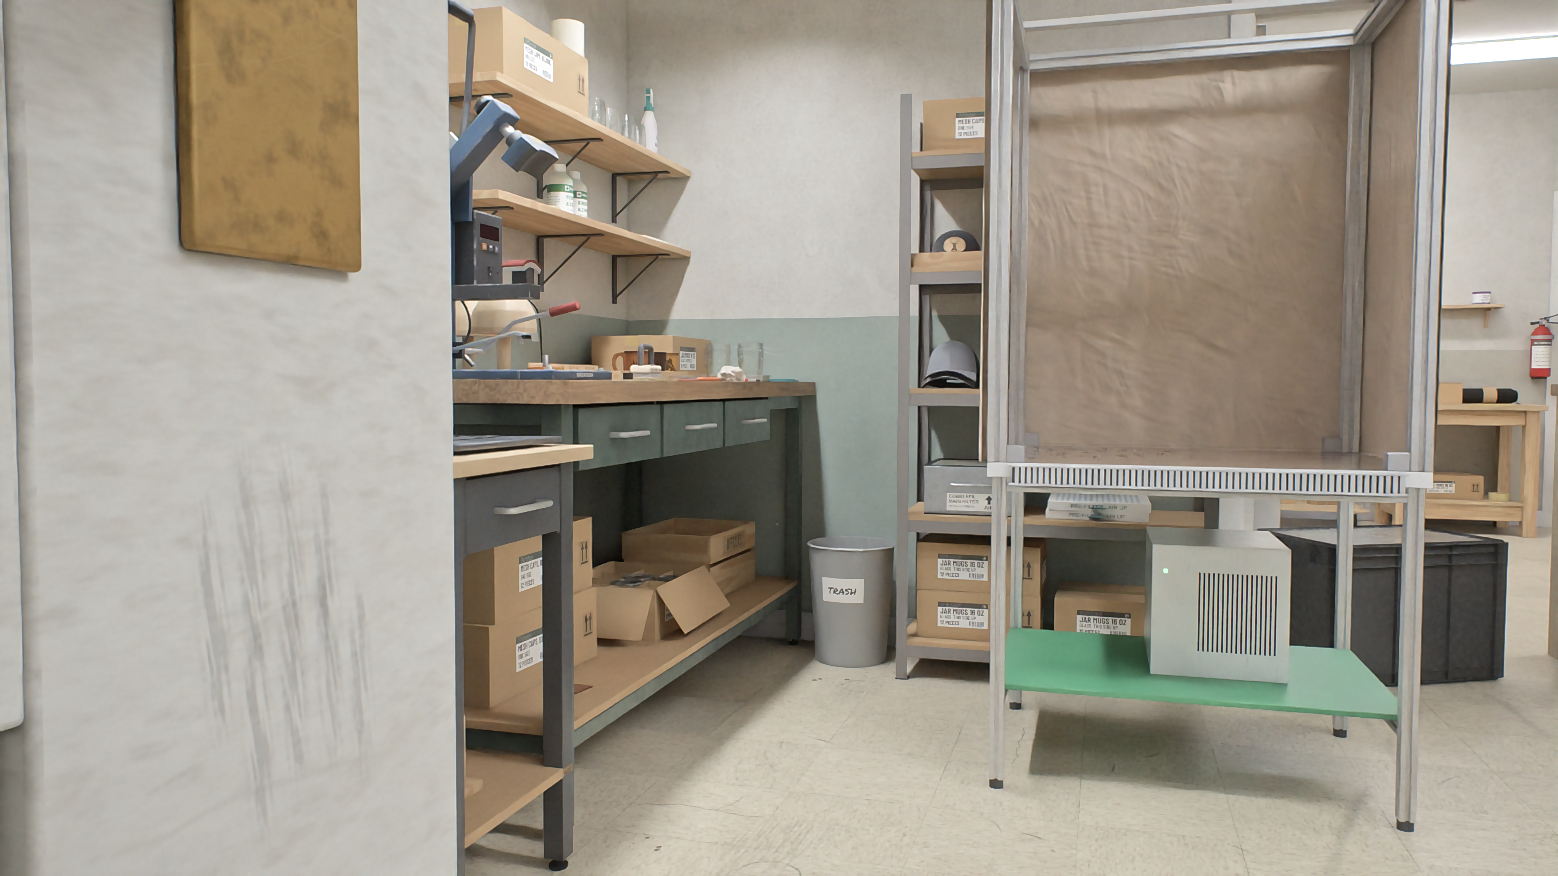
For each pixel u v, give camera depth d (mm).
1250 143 2843
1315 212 2802
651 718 2928
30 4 176
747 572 3644
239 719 219
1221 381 2878
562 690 1990
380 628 259
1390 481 2154
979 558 3298
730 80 3805
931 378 3417
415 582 271
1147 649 2678
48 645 181
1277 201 2829
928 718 2936
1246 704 2310
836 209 3720
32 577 178
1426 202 2142
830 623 3460
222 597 215
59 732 183
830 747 2699
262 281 223
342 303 245
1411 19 2410
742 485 3858
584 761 2595
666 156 3884
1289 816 2285
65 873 185
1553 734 2836
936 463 3424
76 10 184
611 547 3849
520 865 2038
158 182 199
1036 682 2457
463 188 2307
